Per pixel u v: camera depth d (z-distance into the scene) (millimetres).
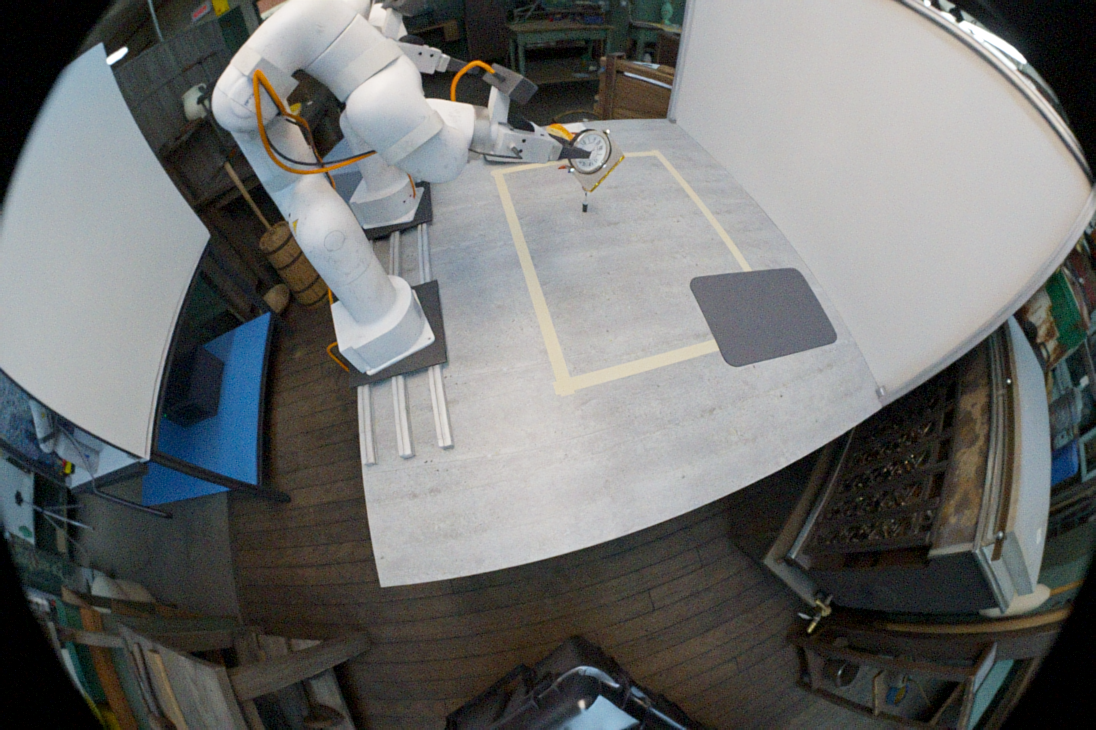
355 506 1194
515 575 1095
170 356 679
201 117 776
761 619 959
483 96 2797
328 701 656
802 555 620
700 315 604
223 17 1229
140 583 806
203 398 1039
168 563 937
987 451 236
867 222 458
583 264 659
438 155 327
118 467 459
